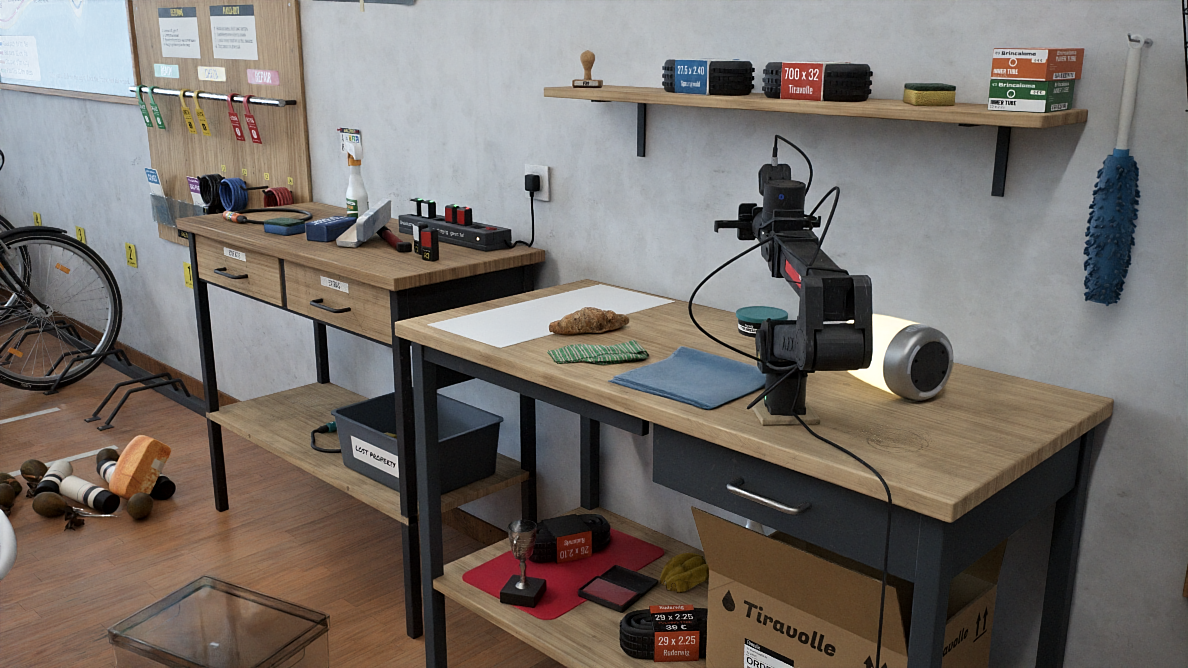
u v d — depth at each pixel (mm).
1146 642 1744
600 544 2361
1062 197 1704
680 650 1961
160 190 4007
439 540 2251
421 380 2139
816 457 1454
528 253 2545
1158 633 1728
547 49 2469
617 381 1755
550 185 2550
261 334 3757
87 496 3201
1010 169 1755
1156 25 1562
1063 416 1612
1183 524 1668
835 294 1329
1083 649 1823
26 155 5130
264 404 3197
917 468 1418
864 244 1974
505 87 2598
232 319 3897
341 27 3046
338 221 2693
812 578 1629
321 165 3263
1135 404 1685
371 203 3108
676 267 2314
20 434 3826
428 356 2114
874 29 1879
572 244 2535
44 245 5194
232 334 3920
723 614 1828
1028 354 1792
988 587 1790
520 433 2706
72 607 2683
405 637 2552
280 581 2810
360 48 2999
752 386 1728
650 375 1775
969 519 1433
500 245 2581
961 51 1775
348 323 2490
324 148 3232
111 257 4612
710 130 2178
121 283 4588
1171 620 1709
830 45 1946
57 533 3076
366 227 2575
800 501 1524
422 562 2267
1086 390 1735
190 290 4106
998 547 1786
